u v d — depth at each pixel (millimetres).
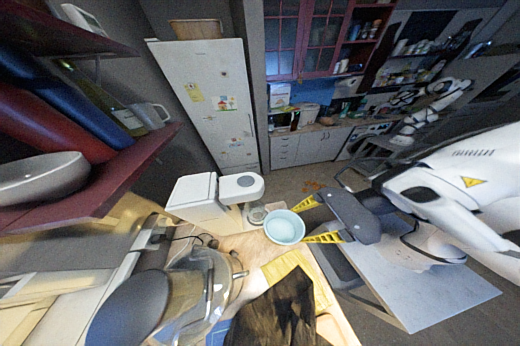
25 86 222
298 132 1524
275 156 1820
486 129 158
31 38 212
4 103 182
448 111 1758
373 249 545
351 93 1799
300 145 1738
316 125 1661
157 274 187
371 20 1157
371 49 1218
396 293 434
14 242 213
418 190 130
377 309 469
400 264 483
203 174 351
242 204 1631
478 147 127
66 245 267
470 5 1293
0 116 185
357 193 200
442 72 1810
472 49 1570
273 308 368
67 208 179
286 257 477
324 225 655
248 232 568
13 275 220
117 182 222
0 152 224
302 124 1529
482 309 806
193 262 354
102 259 317
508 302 822
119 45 310
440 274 465
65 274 259
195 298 241
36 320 268
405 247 439
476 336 728
